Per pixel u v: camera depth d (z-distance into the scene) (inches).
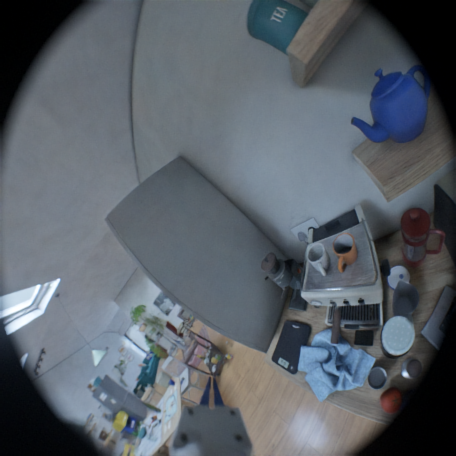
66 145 9.30
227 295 19.40
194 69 10.53
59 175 10.79
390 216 6.91
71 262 29.40
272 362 14.27
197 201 23.73
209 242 21.72
